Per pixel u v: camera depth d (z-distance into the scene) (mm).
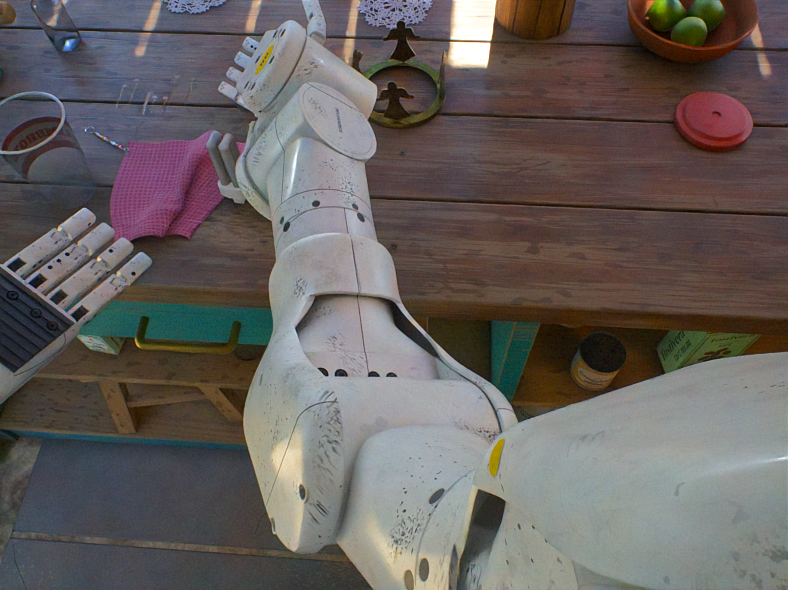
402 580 250
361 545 289
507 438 167
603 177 794
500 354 1006
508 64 891
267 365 378
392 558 259
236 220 776
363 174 507
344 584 1412
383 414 325
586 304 711
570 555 112
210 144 699
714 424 110
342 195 470
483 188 790
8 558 1454
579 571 120
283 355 366
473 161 811
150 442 1550
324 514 302
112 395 1354
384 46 914
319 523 303
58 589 1421
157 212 758
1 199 799
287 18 947
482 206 777
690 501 90
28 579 1432
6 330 469
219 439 1471
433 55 903
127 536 1471
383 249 456
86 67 907
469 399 357
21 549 1462
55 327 488
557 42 911
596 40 910
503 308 720
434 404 343
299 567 1431
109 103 879
